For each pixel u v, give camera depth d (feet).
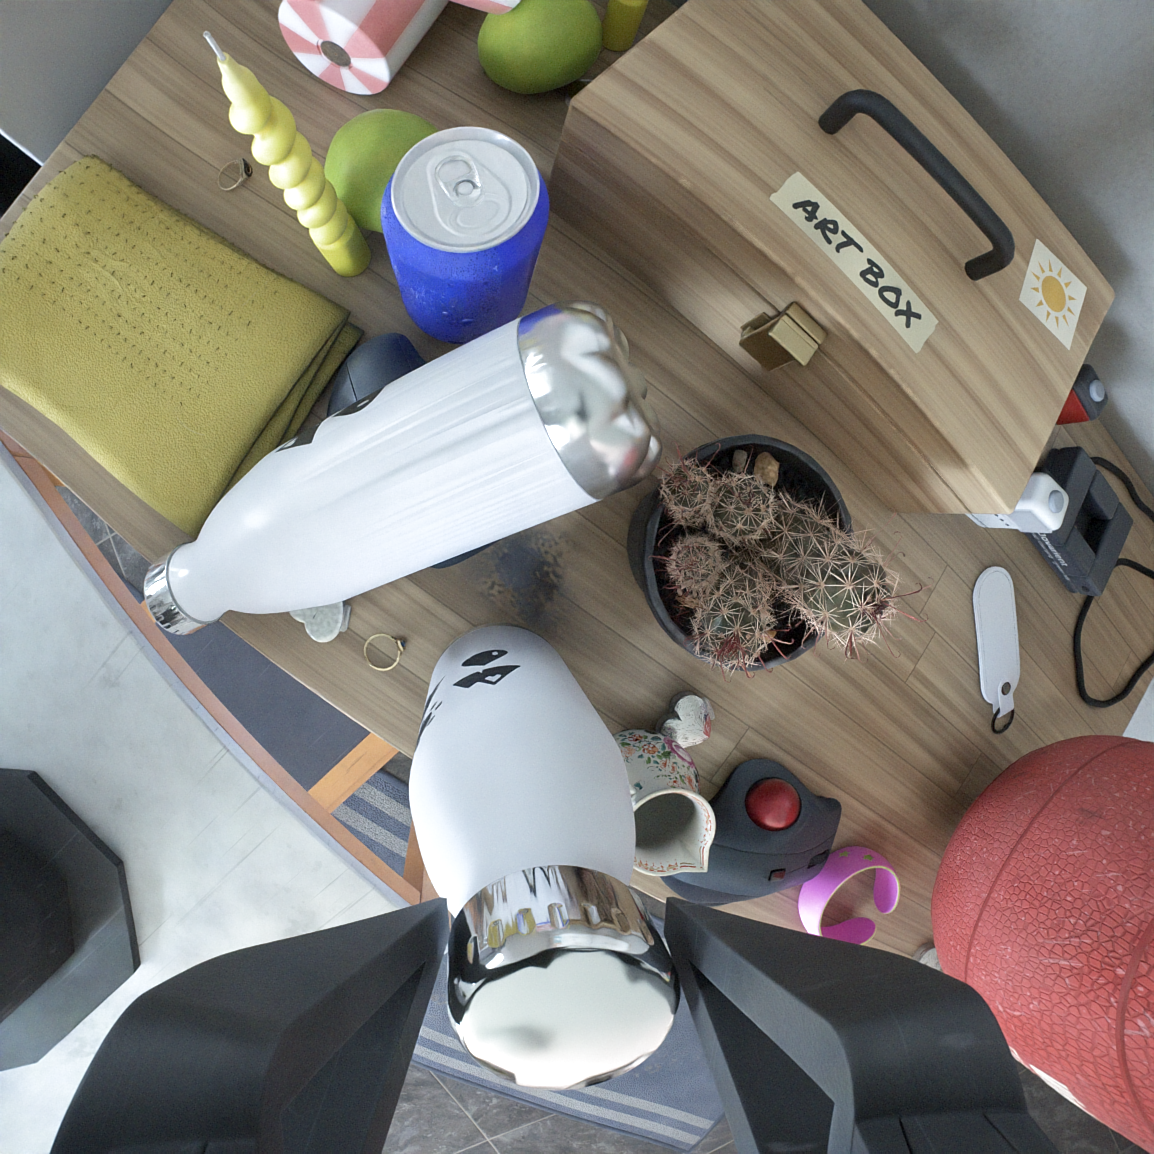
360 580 0.807
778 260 0.820
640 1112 4.209
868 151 0.833
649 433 0.694
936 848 1.347
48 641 1.057
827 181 0.825
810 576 0.828
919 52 0.905
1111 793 0.860
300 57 0.938
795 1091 0.256
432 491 0.705
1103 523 1.267
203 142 0.979
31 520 1.036
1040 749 1.117
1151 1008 0.713
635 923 0.346
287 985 0.215
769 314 0.952
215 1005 0.184
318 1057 0.197
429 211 0.703
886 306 0.849
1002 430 0.900
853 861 1.219
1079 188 0.925
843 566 0.795
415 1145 3.926
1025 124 0.895
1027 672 1.356
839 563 0.792
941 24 0.847
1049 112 0.857
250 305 0.967
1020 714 1.362
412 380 0.724
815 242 0.825
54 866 1.054
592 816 0.491
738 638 0.785
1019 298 0.894
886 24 0.898
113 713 1.092
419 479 0.701
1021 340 0.899
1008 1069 0.170
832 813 1.196
